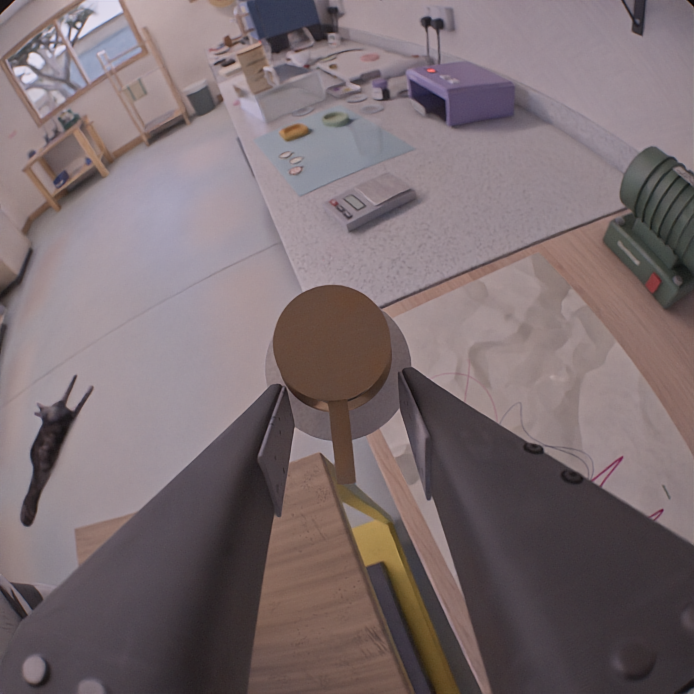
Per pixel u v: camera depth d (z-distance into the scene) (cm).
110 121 316.8
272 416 8.0
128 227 244.1
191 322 174.1
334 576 29.2
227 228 207.5
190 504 5.0
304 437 133.5
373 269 47.1
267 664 25.5
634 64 32.8
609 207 45.8
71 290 222.9
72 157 324.8
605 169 50.6
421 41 84.3
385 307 44.6
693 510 24.1
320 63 95.2
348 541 30.7
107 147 341.7
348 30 118.2
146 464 139.7
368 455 125.7
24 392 182.6
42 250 284.5
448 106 58.6
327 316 7.3
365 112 72.2
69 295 220.4
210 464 6.1
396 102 73.6
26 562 122.0
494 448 5.6
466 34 65.7
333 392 7.2
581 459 30.5
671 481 26.5
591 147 53.4
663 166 28.3
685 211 26.9
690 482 25.6
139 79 273.0
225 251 196.3
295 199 58.6
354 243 50.2
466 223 48.4
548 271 41.8
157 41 263.7
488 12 53.7
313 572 29.7
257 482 6.2
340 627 26.7
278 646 26.4
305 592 28.8
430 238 48.1
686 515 24.2
